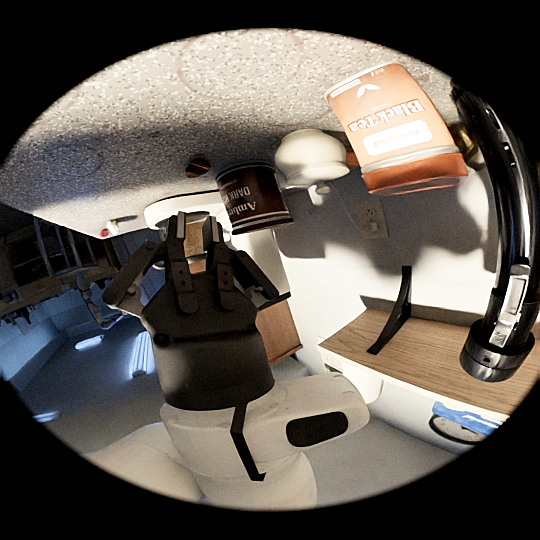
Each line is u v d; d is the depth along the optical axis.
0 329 1.132
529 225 0.054
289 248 0.710
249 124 0.130
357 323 0.438
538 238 0.050
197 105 0.085
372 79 0.057
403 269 0.372
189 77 0.053
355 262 0.488
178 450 0.054
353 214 0.428
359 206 0.398
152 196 0.261
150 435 0.083
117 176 0.151
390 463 0.332
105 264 1.566
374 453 0.423
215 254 0.140
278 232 0.723
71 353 1.898
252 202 0.241
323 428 0.059
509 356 0.071
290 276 0.787
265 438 0.057
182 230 0.133
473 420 0.114
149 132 0.100
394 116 0.069
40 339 2.125
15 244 0.995
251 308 0.136
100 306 3.684
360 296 0.519
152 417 0.695
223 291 0.122
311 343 0.882
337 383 0.094
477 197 0.187
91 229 0.295
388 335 0.328
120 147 0.103
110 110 0.056
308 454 0.517
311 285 0.695
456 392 0.145
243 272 0.171
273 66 0.055
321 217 0.518
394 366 0.256
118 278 0.090
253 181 0.232
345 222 0.459
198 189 0.303
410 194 0.291
